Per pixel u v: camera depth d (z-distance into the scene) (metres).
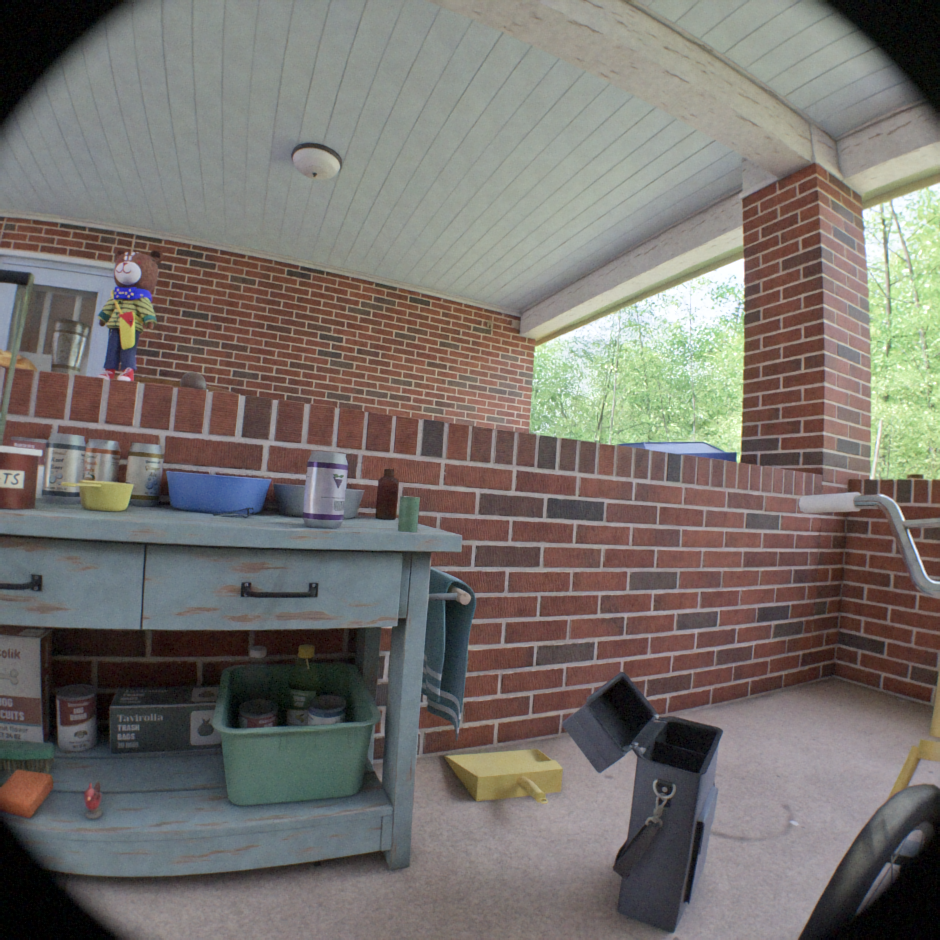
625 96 2.157
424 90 2.226
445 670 1.040
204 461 1.082
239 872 0.794
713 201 2.885
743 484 1.794
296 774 0.832
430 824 1.003
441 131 2.515
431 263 4.113
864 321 2.199
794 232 2.182
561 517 1.465
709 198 2.874
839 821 1.009
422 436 1.291
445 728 1.311
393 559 0.845
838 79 1.811
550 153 2.631
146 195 3.176
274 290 4.095
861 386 2.172
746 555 1.800
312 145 2.640
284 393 4.126
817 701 1.781
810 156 2.086
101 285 3.575
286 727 0.818
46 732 0.874
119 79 2.075
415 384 4.593
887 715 1.620
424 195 3.142
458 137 2.556
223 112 2.385
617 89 2.120
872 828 0.436
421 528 0.963
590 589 1.505
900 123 1.870
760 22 1.627
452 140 2.583
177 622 0.708
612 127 2.377
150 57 1.959
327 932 0.690
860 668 1.966
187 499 0.907
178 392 1.059
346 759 0.863
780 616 1.888
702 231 2.985
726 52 1.817
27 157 2.602
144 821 0.716
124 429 1.017
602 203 3.065
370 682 1.136
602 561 1.528
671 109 1.916
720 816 1.062
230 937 0.644
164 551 0.703
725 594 1.752
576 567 1.486
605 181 2.835
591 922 0.749
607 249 3.649
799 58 1.758
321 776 0.849
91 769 0.825
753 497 1.818
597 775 1.244
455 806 1.076
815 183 2.081
